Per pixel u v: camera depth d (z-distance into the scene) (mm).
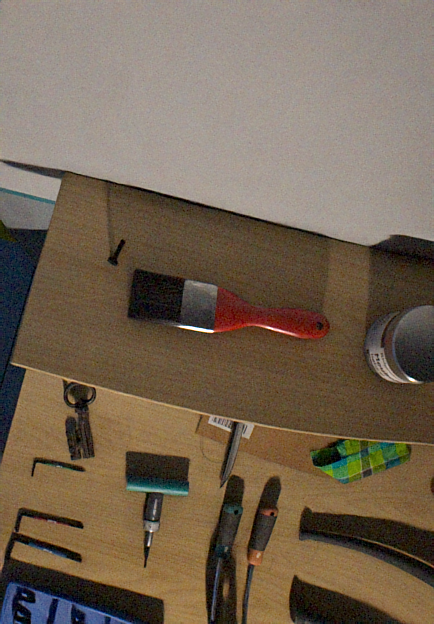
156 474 956
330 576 876
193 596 862
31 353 662
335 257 711
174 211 731
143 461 966
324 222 673
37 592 845
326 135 466
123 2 367
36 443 976
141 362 660
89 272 700
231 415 637
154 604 857
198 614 853
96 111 543
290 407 640
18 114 604
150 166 650
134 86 474
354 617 861
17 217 1135
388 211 589
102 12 384
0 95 567
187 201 738
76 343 667
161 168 646
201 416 999
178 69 429
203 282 683
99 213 729
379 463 949
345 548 892
